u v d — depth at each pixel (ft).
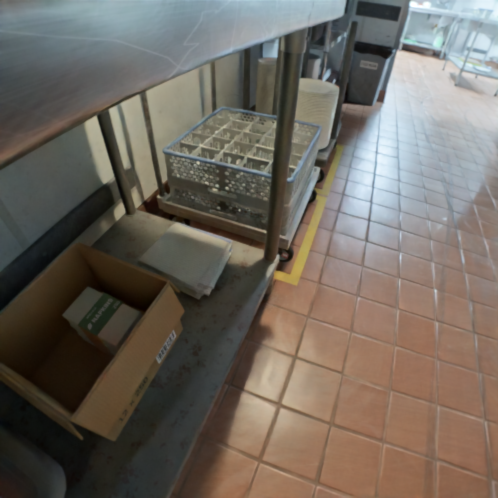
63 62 0.209
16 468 1.541
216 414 2.533
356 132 7.072
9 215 2.202
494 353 2.955
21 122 0.194
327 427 2.466
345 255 4.016
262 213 3.343
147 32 0.281
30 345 1.899
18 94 0.185
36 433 1.704
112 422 1.491
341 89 4.624
